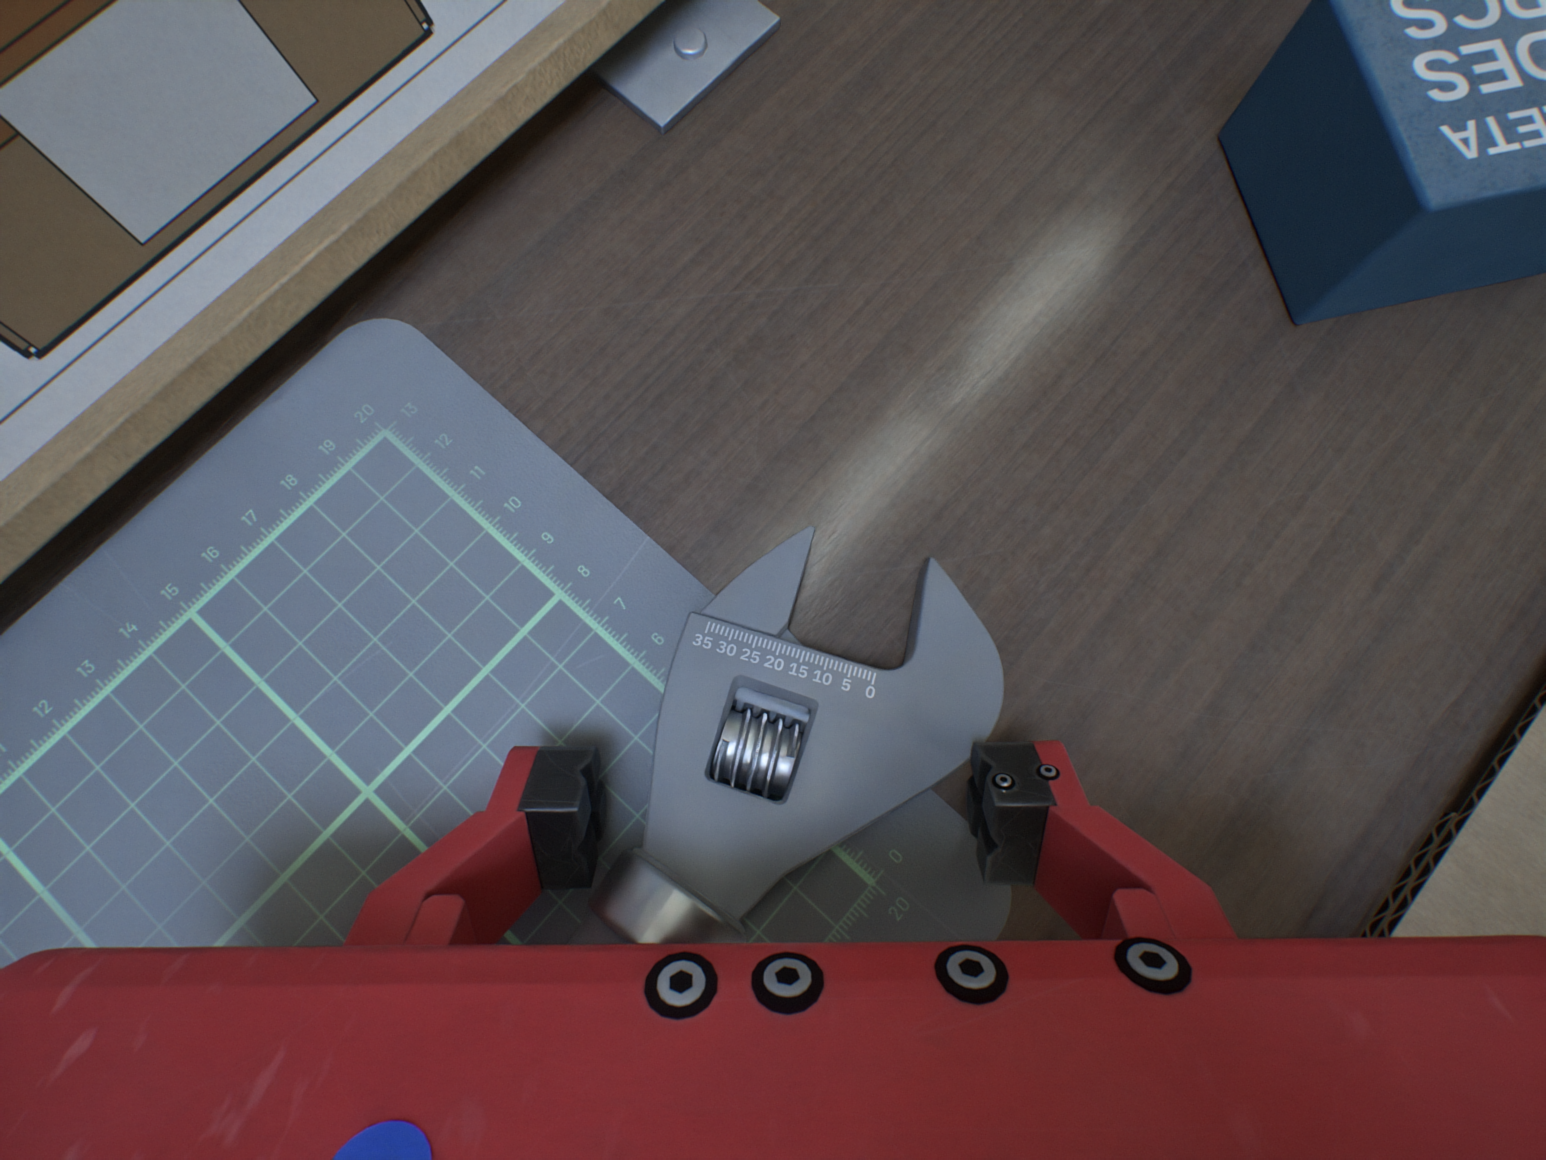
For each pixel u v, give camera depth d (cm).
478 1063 9.2
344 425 17.8
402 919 11.7
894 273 19.1
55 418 16.3
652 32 20.1
